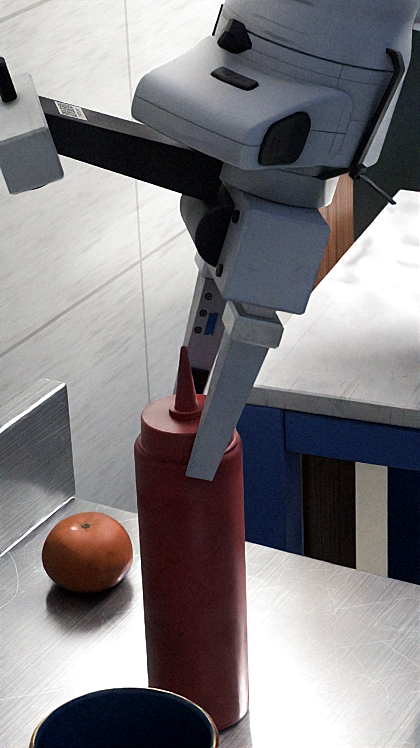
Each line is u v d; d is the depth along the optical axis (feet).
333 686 3.360
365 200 13.663
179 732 2.787
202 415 2.978
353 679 3.376
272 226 2.812
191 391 3.055
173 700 2.768
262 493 4.406
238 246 2.818
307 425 4.290
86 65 3.936
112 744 2.822
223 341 2.927
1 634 3.549
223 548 3.110
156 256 4.331
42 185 2.742
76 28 3.879
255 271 2.836
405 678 3.372
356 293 4.720
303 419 4.287
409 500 5.631
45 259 3.936
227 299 2.850
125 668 3.435
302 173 2.846
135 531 3.863
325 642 3.482
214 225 2.880
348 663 3.420
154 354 4.406
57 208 3.940
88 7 3.903
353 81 2.761
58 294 4.003
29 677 3.422
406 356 4.390
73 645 3.507
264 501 4.414
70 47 3.873
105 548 3.613
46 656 3.479
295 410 4.281
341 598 3.611
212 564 3.111
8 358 3.884
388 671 3.393
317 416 4.273
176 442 3.024
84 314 4.108
